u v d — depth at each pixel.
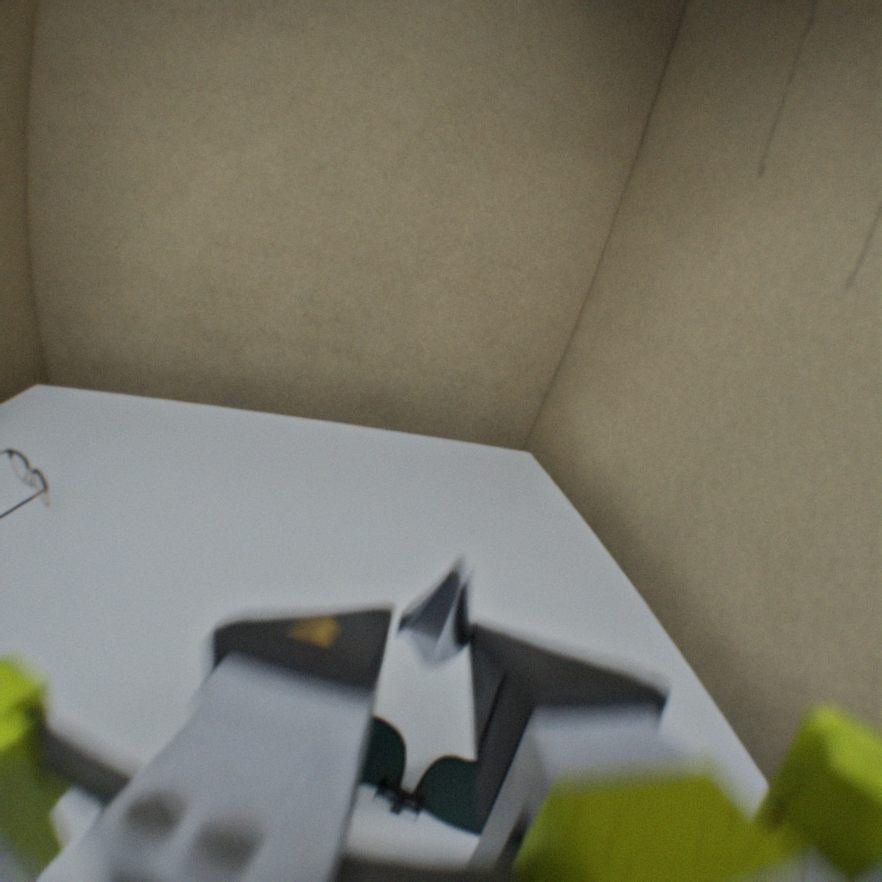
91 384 0.508
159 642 0.190
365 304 0.596
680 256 0.444
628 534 0.532
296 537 0.338
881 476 0.188
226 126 0.354
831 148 0.190
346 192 0.472
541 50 0.365
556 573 0.404
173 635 0.200
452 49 0.352
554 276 0.639
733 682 0.297
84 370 0.489
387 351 0.658
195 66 0.281
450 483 0.520
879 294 0.182
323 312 0.584
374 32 0.316
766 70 0.226
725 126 0.316
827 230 0.222
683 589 0.408
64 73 0.210
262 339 0.580
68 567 0.197
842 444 0.229
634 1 0.303
